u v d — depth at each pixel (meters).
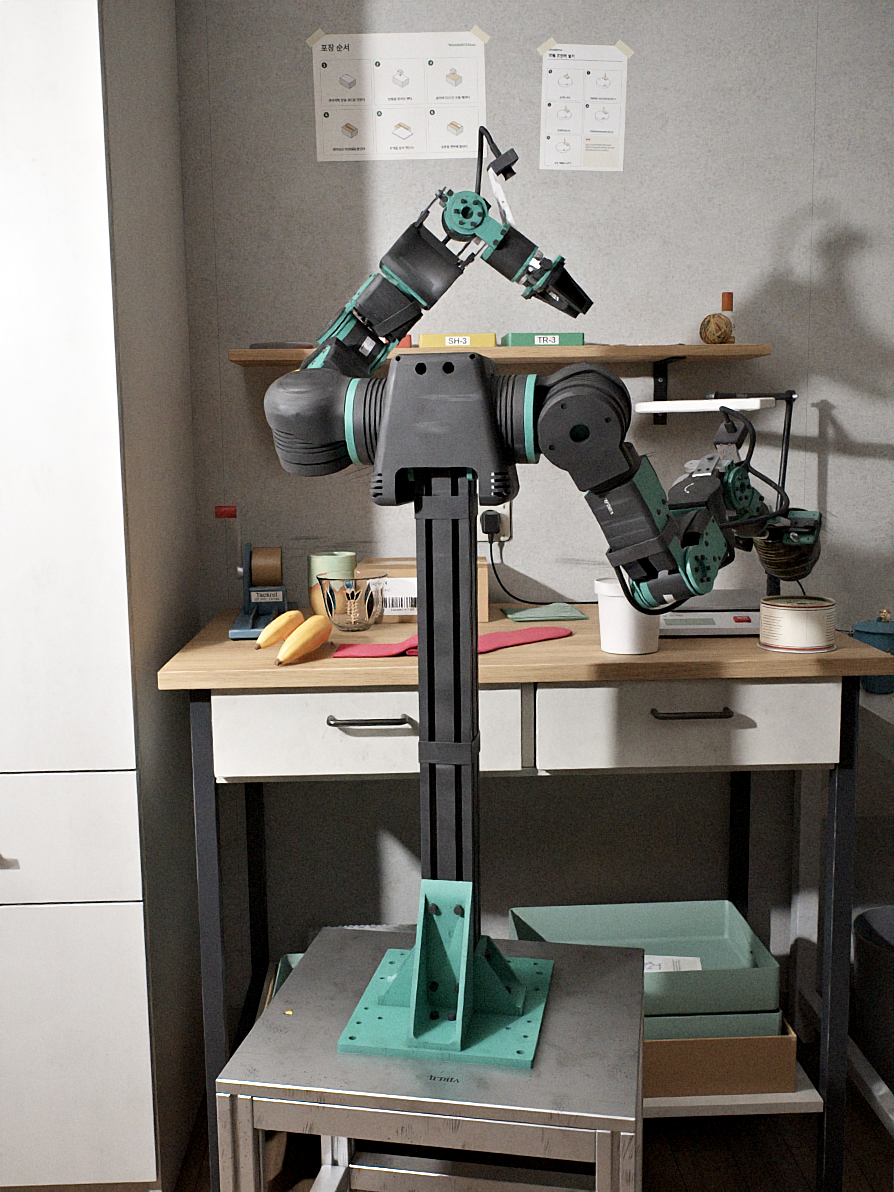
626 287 2.112
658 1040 1.739
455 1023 1.346
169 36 1.967
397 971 1.457
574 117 2.069
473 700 1.358
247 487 2.137
